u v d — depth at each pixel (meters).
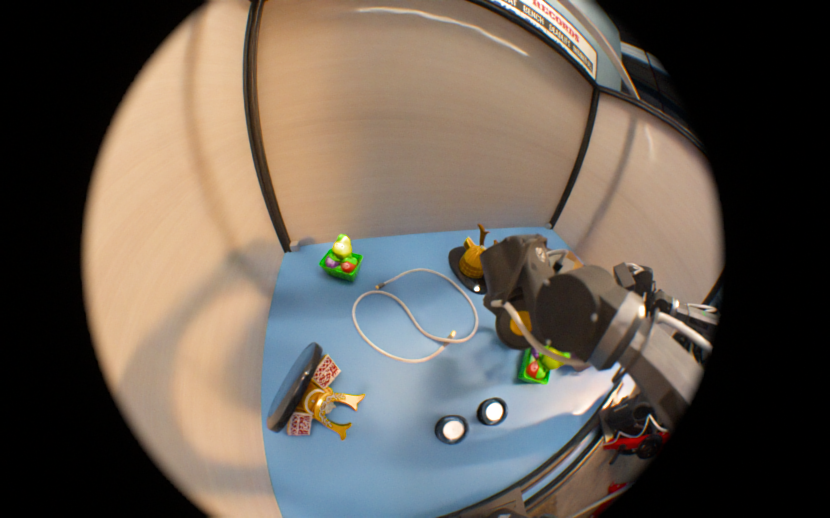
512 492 0.111
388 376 0.349
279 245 0.549
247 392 0.225
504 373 0.350
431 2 0.155
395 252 0.624
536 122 0.449
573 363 0.089
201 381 0.124
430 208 0.640
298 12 0.115
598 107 0.330
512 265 0.156
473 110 0.418
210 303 0.202
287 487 0.119
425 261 0.603
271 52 0.182
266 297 0.421
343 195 0.535
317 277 0.526
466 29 0.224
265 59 0.190
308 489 0.132
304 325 0.413
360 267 0.567
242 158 0.301
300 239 0.601
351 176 0.500
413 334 0.425
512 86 0.357
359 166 0.485
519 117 0.437
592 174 0.522
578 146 0.522
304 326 0.411
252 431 0.176
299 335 0.392
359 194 0.546
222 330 0.219
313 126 0.372
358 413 0.285
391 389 0.329
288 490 0.114
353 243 0.644
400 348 0.398
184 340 0.120
